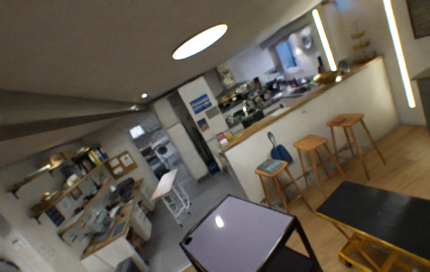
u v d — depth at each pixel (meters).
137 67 1.169
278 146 2.625
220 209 1.571
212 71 4.814
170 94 4.355
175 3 0.656
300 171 2.826
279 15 2.112
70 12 0.442
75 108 0.999
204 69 3.749
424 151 2.413
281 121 2.642
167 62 1.465
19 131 0.685
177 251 2.953
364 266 1.665
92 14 0.489
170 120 4.348
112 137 4.545
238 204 1.517
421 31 2.307
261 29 2.452
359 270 1.657
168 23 0.784
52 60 0.598
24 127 0.670
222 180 4.285
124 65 1.005
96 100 1.369
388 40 2.677
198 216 3.505
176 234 3.344
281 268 1.311
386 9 2.519
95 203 3.627
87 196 3.242
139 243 3.479
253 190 2.706
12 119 0.576
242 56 4.919
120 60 0.905
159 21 0.724
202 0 0.743
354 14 2.892
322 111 2.756
